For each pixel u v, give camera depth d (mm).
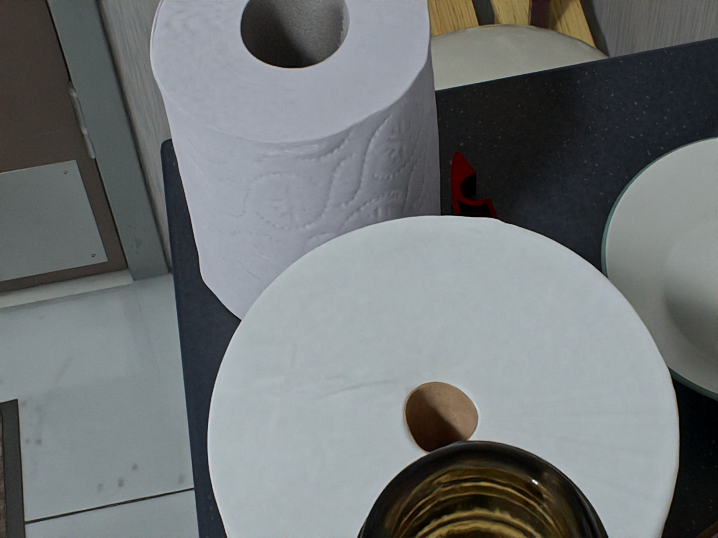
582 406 355
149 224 1552
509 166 528
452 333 370
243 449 354
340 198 431
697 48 556
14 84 1373
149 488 1472
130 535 1443
